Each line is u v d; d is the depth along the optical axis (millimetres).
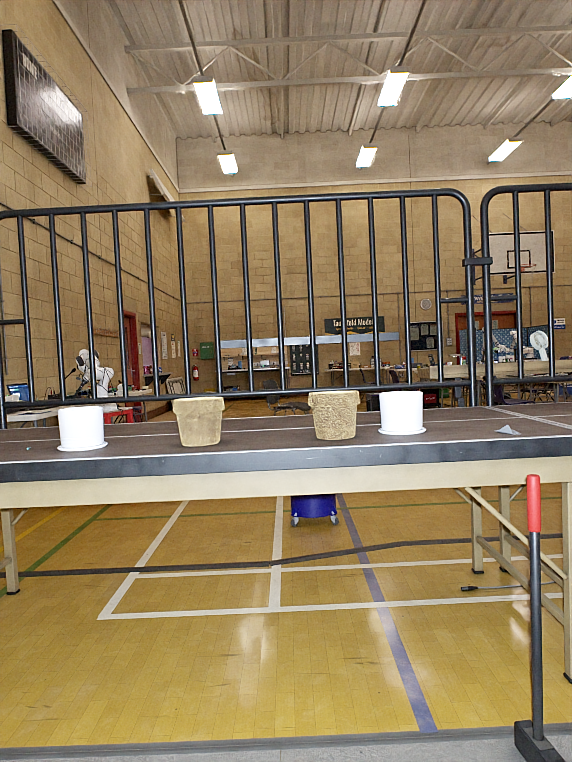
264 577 2690
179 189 15262
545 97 13785
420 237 15348
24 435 2341
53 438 2190
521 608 2232
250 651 2006
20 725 1636
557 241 15347
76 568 2926
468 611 2231
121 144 9917
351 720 1594
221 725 1599
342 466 1648
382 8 9746
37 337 6211
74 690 1807
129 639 2134
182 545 3224
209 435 1799
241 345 2664
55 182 6910
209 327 15477
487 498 3922
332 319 15454
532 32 10393
